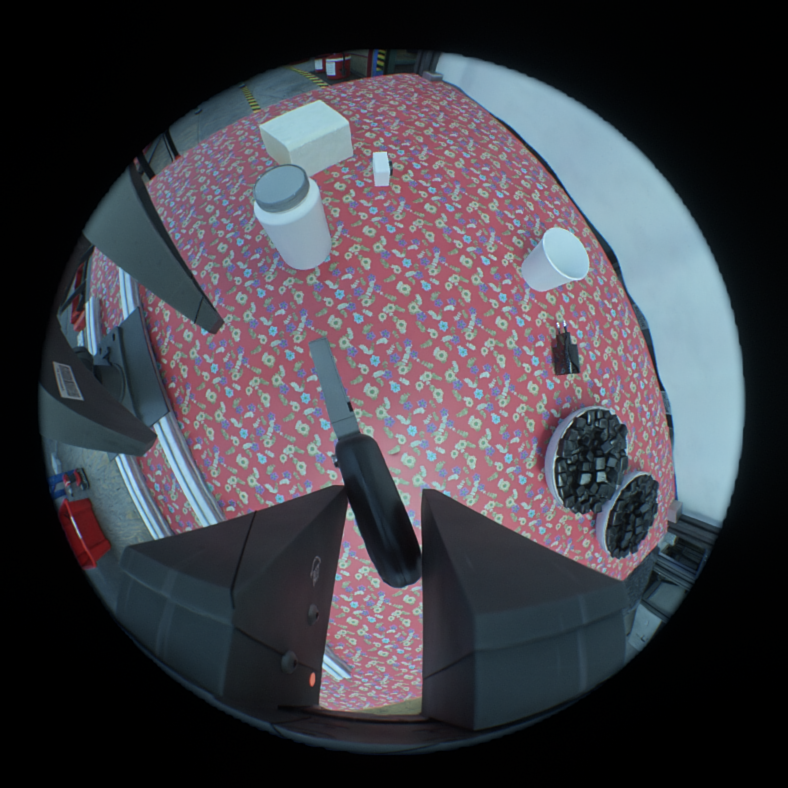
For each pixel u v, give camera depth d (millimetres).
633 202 293
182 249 384
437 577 62
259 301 396
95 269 364
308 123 302
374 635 415
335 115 304
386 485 108
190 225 383
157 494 389
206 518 371
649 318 426
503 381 419
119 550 1034
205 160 378
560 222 422
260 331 397
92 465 1019
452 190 409
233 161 383
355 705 418
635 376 436
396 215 405
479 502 420
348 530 409
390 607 416
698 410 356
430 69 359
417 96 401
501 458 421
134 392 349
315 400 404
